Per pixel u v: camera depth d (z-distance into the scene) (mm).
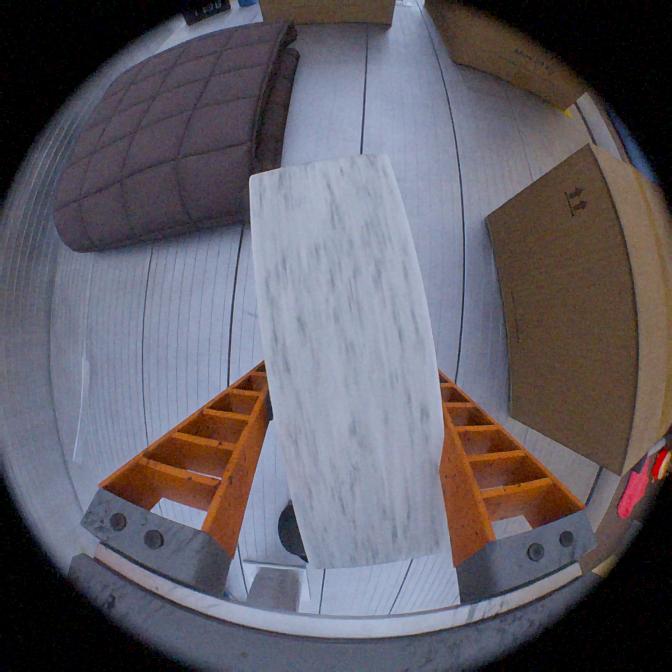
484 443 72
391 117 335
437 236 344
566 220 185
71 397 355
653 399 119
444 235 342
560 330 229
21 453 227
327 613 373
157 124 220
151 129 220
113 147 220
